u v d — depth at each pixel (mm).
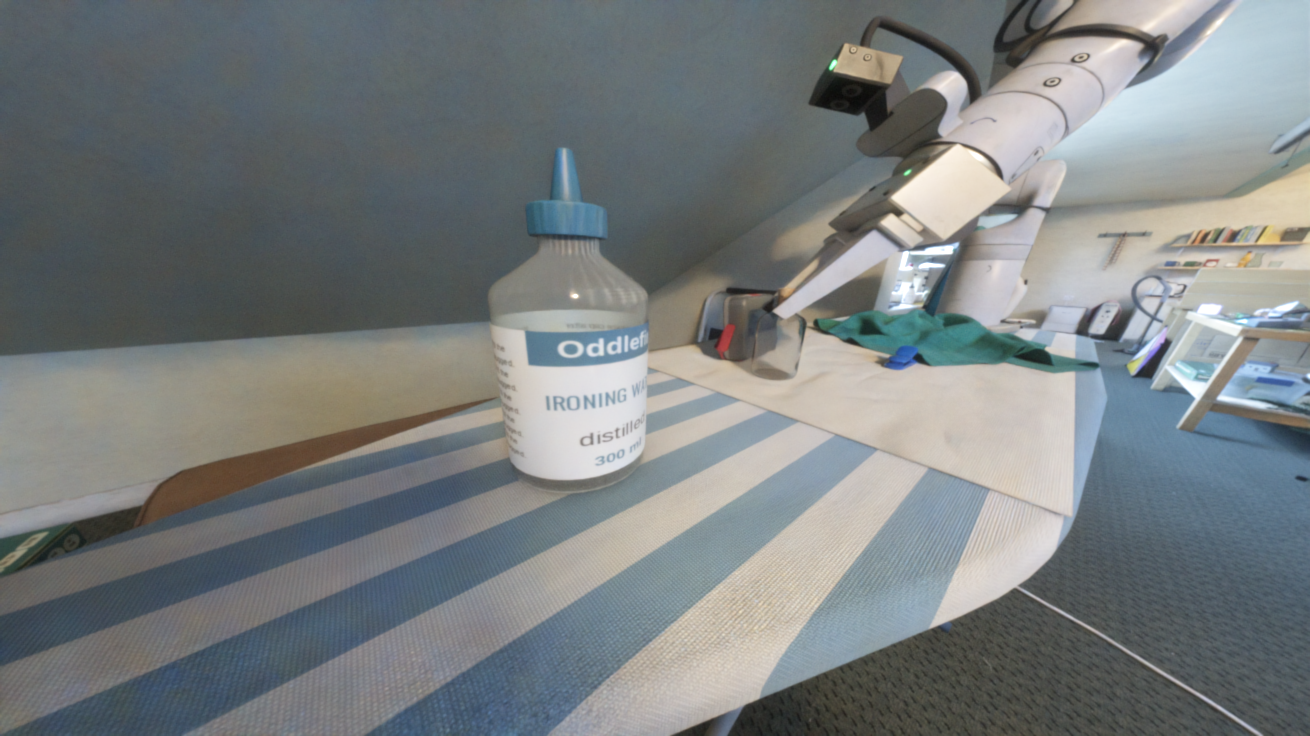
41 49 339
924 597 103
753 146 777
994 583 112
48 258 589
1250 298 2345
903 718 594
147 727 69
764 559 113
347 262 822
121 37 345
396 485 146
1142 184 3467
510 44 442
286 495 138
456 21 403
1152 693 640
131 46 353
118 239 587
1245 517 1129
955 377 319
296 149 509
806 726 580
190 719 70
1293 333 1486
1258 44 1399
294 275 819
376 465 160
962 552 118
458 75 463
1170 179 3273
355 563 108
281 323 1046
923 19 561
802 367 338
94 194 498
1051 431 211
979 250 565
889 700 619
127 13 330
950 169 217
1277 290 2270
